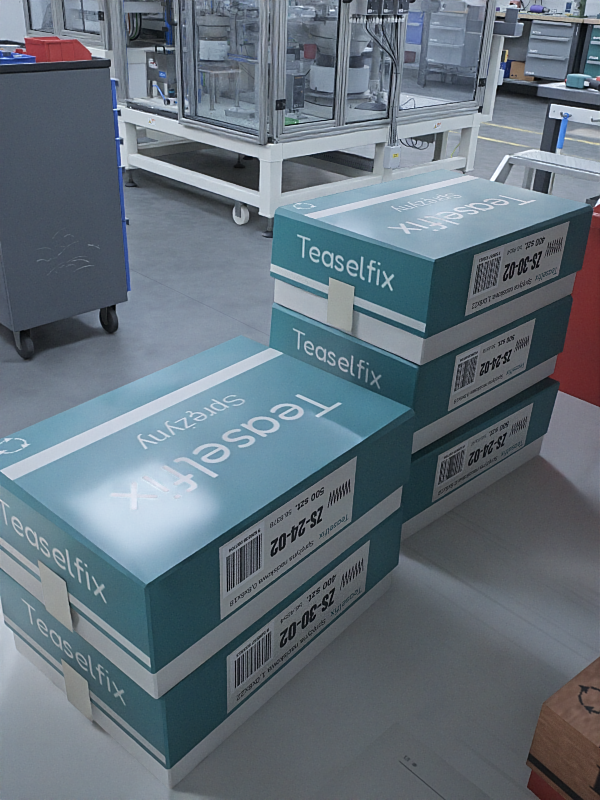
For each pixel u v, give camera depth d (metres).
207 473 0.265
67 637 0.275
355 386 0.324
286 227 0.373
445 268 0.323
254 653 0.278
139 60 4.664
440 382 0.360
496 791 0.274
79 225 2.594
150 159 4.571
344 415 0.302
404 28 4.105
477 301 0.352
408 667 0.321
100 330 2.925
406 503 0.375
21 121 2.327
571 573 0.376
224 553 0.239
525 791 0.274
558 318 0.424
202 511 0.246
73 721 0.292
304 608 0.296
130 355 2.750
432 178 0.440
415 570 0.373
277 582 0.274
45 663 0.305
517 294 0.378
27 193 2.425
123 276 2.795
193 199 4.583
